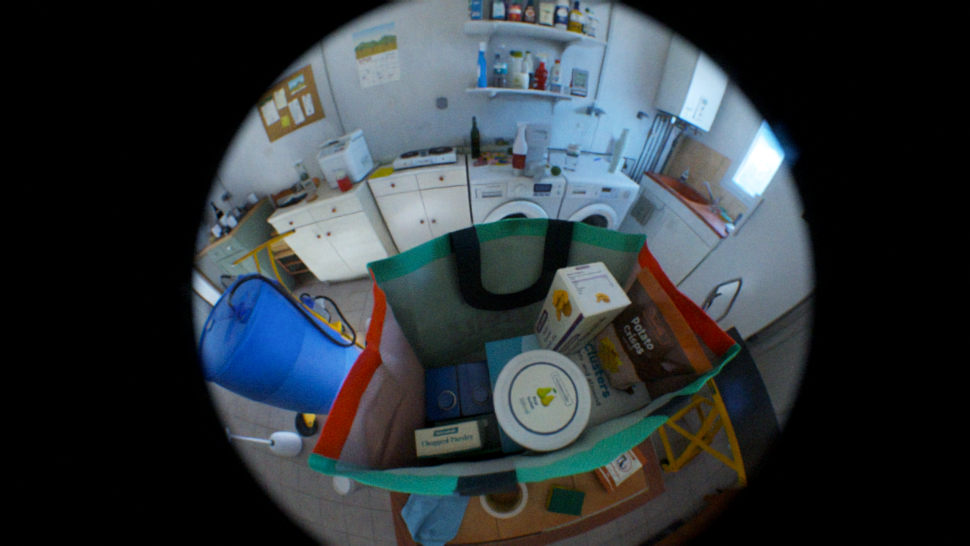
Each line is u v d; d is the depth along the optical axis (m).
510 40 0.767
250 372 0.375
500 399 0.164
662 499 0.690
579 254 0.310
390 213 1.325
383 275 0.216
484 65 0.760
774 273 0.558
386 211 1.304
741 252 0.754
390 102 0.970
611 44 0.752
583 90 0.919
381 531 0.588
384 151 1.244
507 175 1.070
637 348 0.203
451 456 0.246
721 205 1.186
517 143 0.918
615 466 0.351
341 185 0.929
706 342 0.176
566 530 0.280
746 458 0.345
